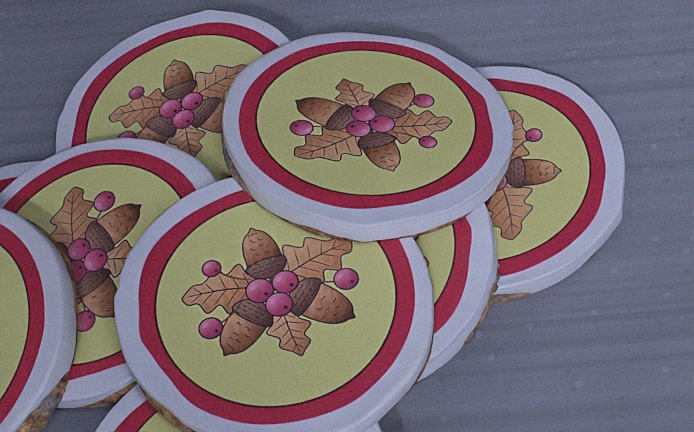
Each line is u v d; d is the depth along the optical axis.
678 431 0.361
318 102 0.403
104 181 0.396
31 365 0.353
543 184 0.408
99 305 0.372
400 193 0.377
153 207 0.389
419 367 0.352
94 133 0.420
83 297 0.374
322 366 0.348
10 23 0.482
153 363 0.344
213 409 0.337
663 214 0.410
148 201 0.390
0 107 0.454
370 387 0.345
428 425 0.367
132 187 0.394
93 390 0.357
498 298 0.388
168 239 0.369
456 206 0.377
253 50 0.434
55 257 0.368
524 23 0.467
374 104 0.406
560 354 0.379
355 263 0.370
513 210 0.402
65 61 0.467
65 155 0.404
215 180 0.392
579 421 0.365
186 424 0.335
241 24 0.443
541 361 0.378
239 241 0.371
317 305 0.360
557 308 0.390
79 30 0.477
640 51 0.455
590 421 0.365
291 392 0.342
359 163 0.384
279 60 0.416
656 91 0.443
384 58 0.424
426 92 0.414
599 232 0.395
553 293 0.393
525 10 0.471
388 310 0.361
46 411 0.352
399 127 0.399
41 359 0.353
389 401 0.344
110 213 0.389
